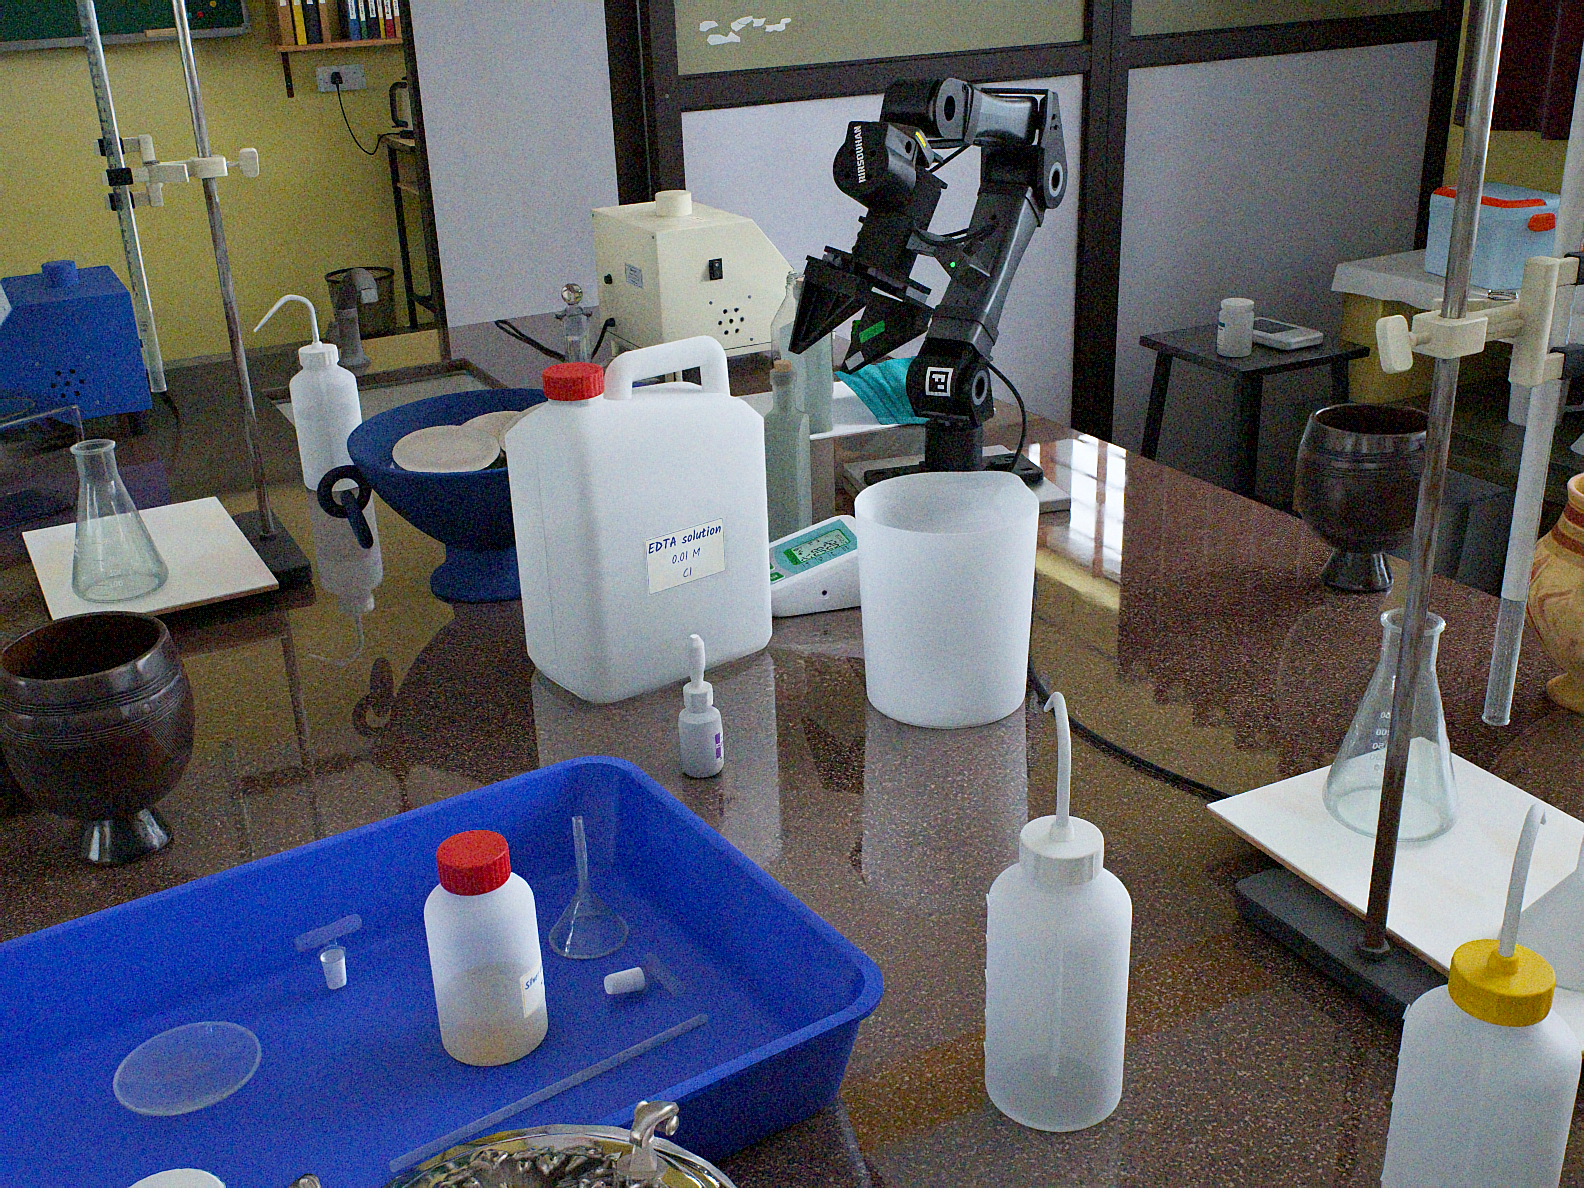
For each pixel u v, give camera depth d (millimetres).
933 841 1139
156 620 1146
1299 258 3867
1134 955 1008
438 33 3911
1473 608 1472
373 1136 878
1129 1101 887
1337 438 1451
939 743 1272
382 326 6322
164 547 1656
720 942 1005
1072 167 3467
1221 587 1537
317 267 6330
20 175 5738
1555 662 1364
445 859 893
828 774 1233
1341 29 3674
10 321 2002
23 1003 936
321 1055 943
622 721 1326
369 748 1298
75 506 1874
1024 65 3308
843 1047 864
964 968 1002
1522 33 3700
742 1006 971
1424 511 853
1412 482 1440
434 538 1564
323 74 6059
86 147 5808
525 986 917
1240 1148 850
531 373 2349
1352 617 1463
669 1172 637
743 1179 843
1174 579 1559
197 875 1133
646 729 1311
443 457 1510
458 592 1575
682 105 2988
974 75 3260
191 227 6063
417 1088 913
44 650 1152
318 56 6077
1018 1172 840
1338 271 3528
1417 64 3841
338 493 1884
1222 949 1011
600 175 3190
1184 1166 840
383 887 1044
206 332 6213
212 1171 858
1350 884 1021
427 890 1060
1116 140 3477
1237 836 1131
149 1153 872
